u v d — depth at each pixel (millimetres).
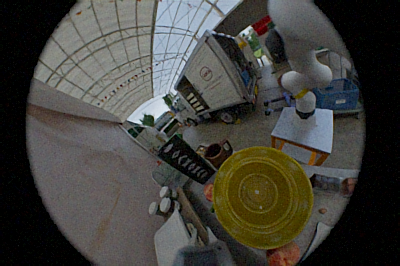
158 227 227
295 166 112
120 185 308
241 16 447
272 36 79
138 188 412
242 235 85
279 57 107
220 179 276
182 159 341
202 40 760
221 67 958
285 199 104
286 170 142
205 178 401
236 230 104
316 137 168
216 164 335
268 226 77
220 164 329
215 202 198
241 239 74
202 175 391
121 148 635
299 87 186
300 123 262
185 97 2503
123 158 546
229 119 1818
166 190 290
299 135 261
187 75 1495
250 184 241
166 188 299
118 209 176
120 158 502
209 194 271
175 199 296
